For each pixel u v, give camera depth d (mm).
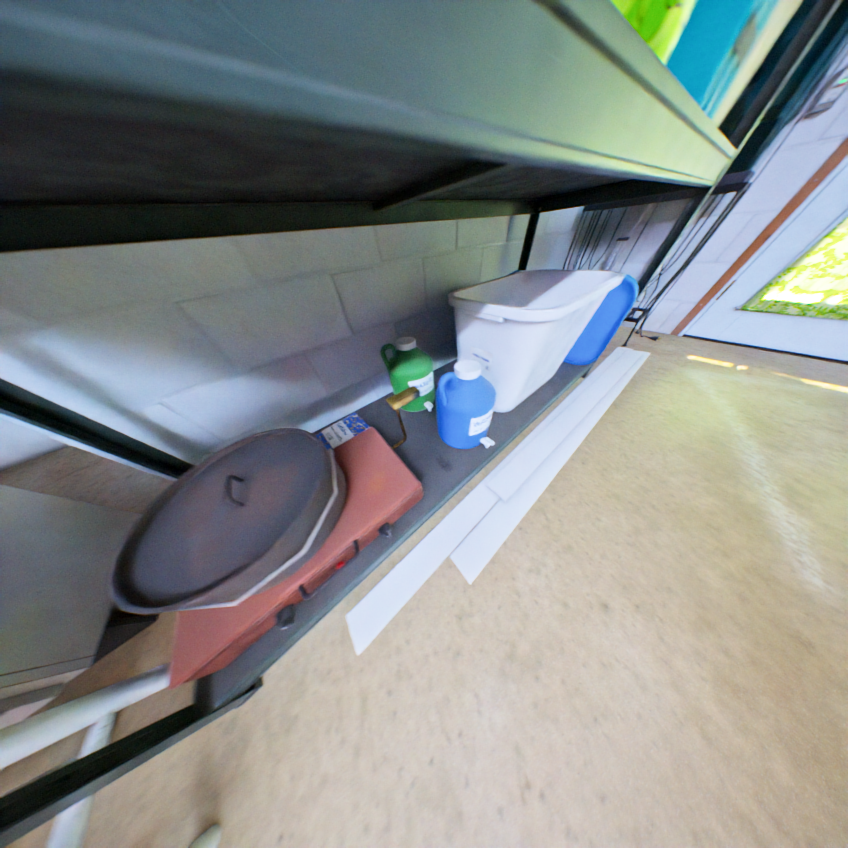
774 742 311
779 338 1062
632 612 425
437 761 323
